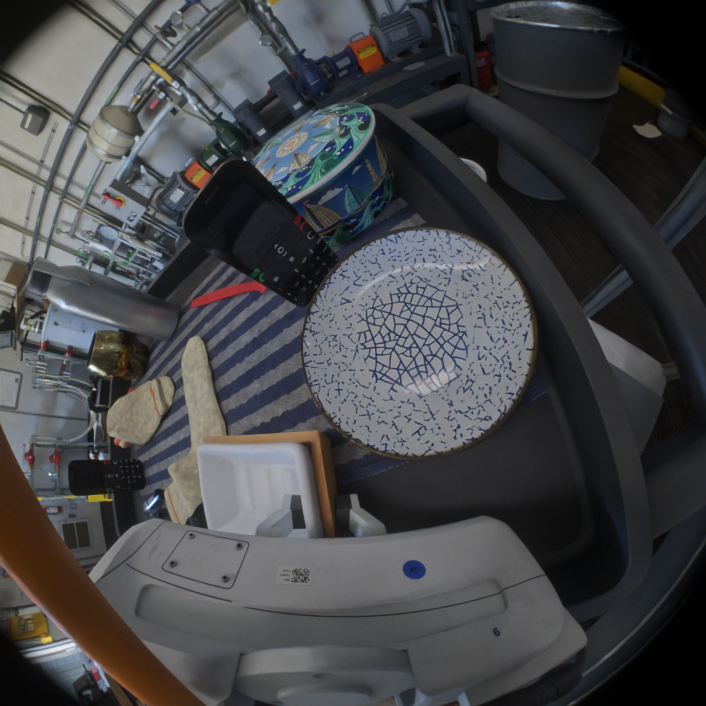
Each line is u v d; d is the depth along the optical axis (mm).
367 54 749
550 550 86
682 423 332
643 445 307
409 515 137
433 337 148
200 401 254
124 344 333
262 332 237
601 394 70
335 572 75
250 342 242
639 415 331
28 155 696
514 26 247
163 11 440
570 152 99
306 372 169
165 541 78
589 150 464
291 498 136
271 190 124
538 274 96
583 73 238
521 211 812
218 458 181
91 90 610
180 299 368
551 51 241
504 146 714
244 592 62
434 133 195
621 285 316
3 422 1692
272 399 211
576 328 82
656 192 441
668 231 154
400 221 190
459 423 122
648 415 315
